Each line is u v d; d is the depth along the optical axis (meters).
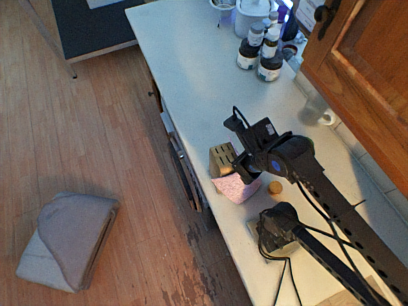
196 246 1.664
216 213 0.866
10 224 1.749
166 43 1.275
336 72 0.487
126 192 1.847
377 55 0.398
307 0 0.504
